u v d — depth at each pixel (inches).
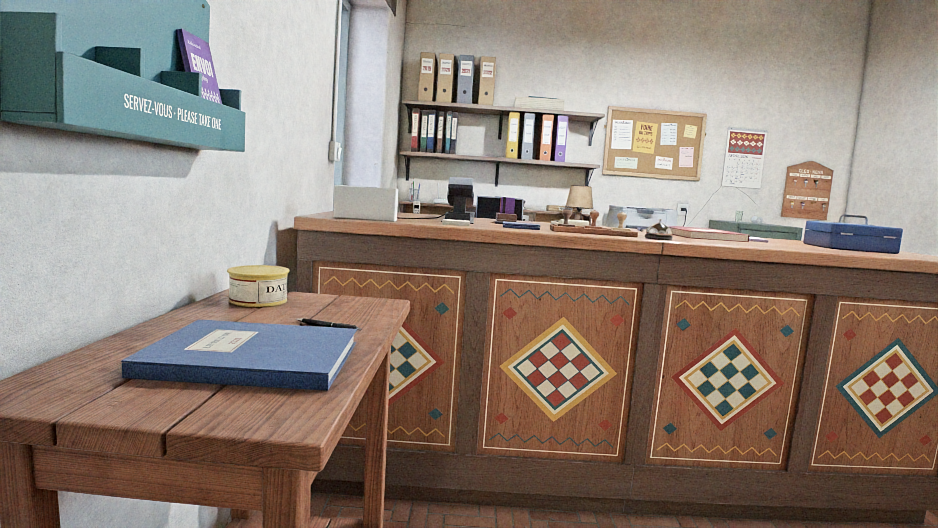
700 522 65.60
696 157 150.47
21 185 25.62
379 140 125.52
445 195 153.02
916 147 127.26
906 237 128.98
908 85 130.65
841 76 147.65
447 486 64.45
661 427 63.93
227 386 25.86
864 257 59.90
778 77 147.89
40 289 27.26
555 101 139.38
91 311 31.28
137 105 28.72
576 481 64.24
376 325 39.19
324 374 26.35
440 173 152.21
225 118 39.16
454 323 62.45
